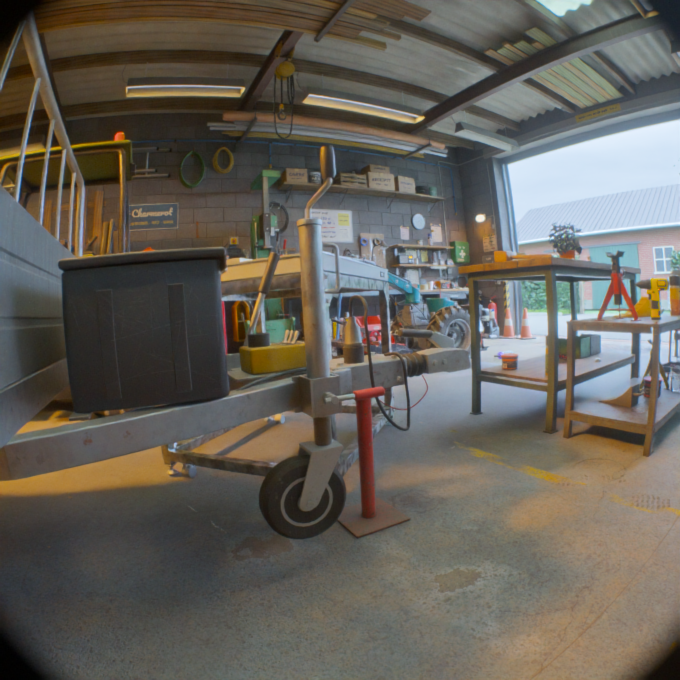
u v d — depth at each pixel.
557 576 0.725
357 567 0.900
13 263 0.530
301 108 4.903
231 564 0.913
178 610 0.700
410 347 3.847
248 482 1.460
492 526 1.017
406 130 5.434
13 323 0.531
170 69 3.513
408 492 1.313
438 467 1.502
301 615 0.718
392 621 0.684
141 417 0.611
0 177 2.044
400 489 1.342
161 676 0.484
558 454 1.447
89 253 2.447
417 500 1.246
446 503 1.201
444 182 6.654
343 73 3.961
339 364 1.023
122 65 3.124
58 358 0.850
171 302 0.657
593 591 0.630
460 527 1.042
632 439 1.425
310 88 3.772
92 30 2.343
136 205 4.474
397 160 6.195
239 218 5.119
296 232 5.494
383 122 5.492
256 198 5.205
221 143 4.918
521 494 1.178
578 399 2.196
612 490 1.055
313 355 0.851
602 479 1.149
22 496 1.127
